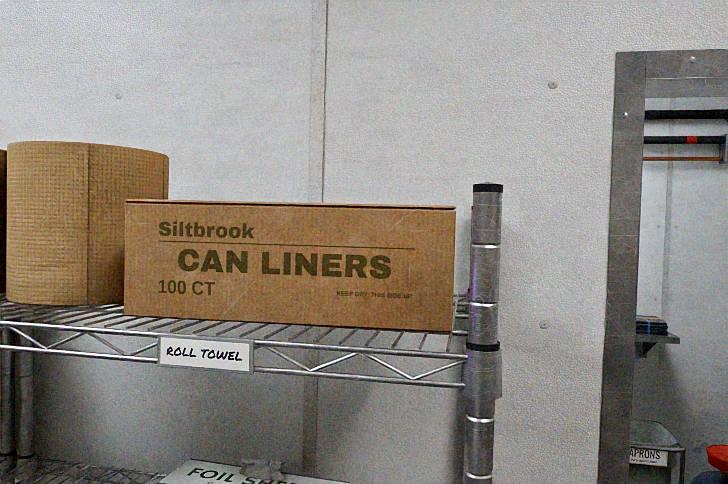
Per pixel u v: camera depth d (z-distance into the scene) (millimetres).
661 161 2926
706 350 2907
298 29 980
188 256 579
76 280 651
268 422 1011
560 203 899
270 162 997
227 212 572
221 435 1030
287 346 500
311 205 561
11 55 1100
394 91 949
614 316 884
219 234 573
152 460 1061
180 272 581
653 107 2927
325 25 967
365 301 556
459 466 943
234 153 1010
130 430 1069
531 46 902
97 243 660
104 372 1077
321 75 970
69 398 1094
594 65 883
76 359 1089
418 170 944
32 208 647
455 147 930
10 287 670
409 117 945
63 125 1080
